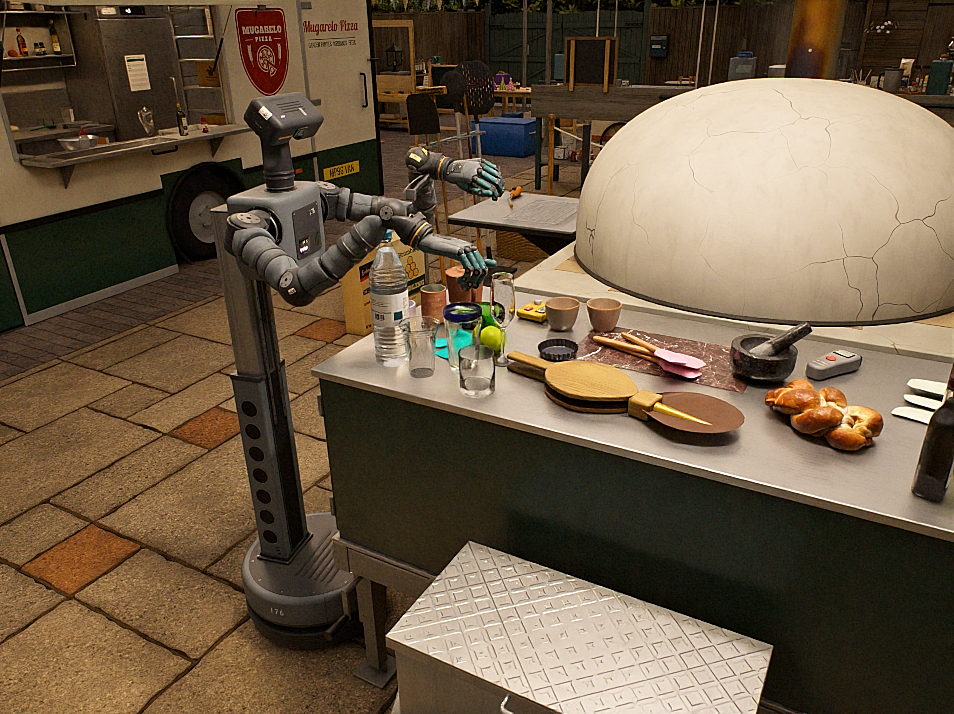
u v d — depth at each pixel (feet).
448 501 5.685
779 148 6.385
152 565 8.735
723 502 4.522
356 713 6.824
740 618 4.776
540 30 48.151
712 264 6.521
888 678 4.420
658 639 4.505
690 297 6.741
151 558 8.849
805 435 4.779
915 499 4.139
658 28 44.487
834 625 4.464
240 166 19.905
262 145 5.983
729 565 4.668
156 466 10.669
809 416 4.671
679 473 4.597
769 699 4.903
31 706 6.964
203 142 18.715
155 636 7.724
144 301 16.950
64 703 6.987
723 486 4.481
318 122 5.976
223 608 8.074
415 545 6.062
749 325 6.504
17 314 15.463
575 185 27.329
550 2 29.695
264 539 7.596
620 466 4.792
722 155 6.552
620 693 4.155
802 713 4.805
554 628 4.602
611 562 5.125
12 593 8.346
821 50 8.447
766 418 4.986
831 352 5.649
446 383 5.553
